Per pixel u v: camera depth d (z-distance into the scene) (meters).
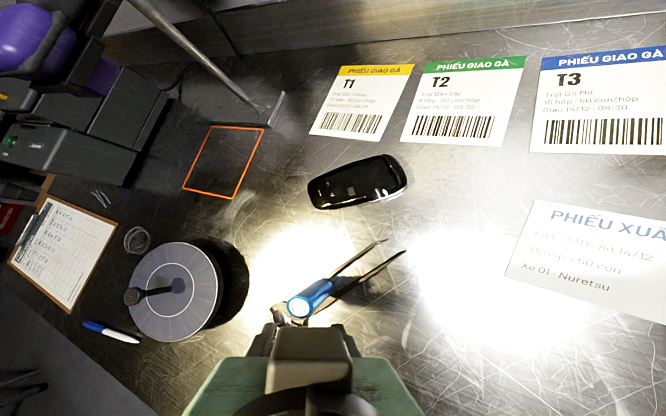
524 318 0.203
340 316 0.255
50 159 0.349
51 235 0.492
